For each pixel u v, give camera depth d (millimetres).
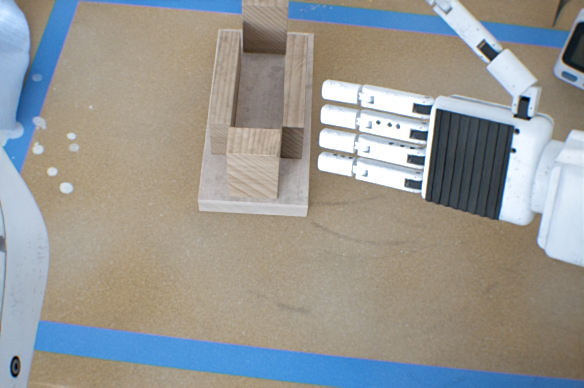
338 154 627
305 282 627
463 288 626
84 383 581
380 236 650
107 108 714
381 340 603
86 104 716
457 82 736
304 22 773
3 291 323
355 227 654
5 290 324
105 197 665
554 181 492
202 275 629
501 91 732
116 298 617
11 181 352
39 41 756
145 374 586
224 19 773
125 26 767
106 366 588
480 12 785
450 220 659
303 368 590
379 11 782
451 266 636
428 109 570
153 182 674
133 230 649
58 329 602
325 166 627
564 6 748
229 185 632
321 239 648
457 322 611
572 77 728
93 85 728
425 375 588
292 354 596
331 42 759
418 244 646
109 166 681
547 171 520
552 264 638
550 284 629
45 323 605
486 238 650
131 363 590
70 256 636
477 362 594
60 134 698
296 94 645
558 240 498
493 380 586
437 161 570
